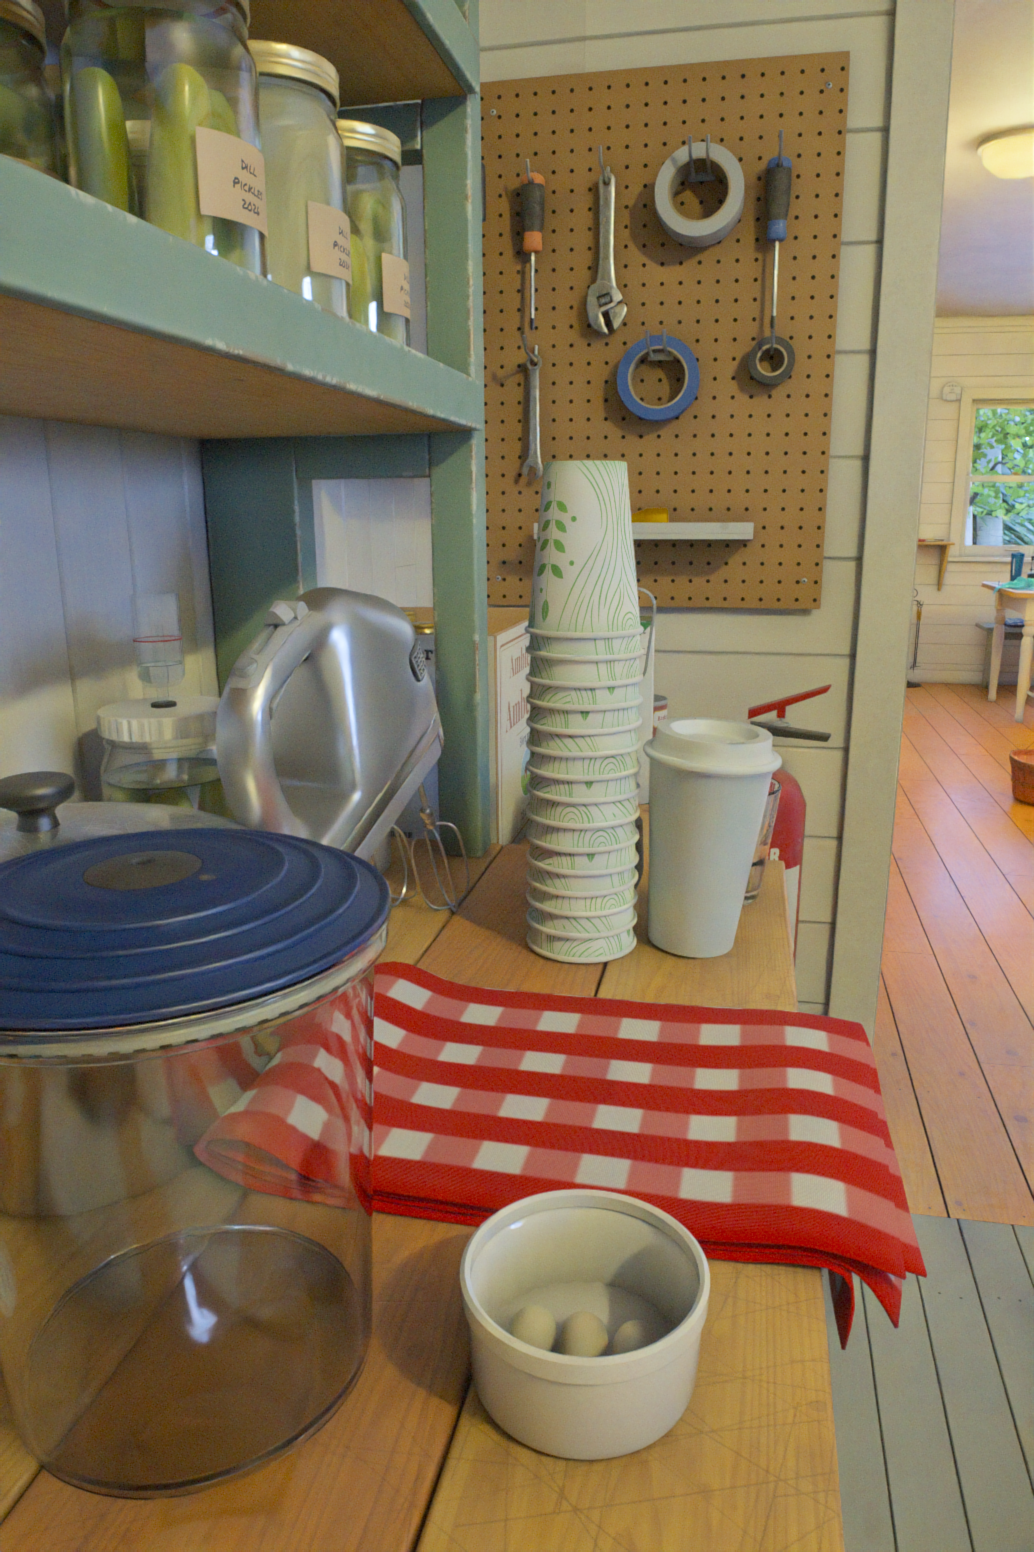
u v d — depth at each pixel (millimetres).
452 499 853
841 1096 525
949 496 7029
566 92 1363
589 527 641
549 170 1392
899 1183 473
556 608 655
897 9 1261
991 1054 2287
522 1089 541
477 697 892
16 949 280
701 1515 312
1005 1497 1234
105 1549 301
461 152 784
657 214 1362
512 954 726
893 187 1313
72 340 386
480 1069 561
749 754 669
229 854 346
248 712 545
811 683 1512
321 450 867
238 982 279
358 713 616
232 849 354
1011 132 3412
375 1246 434
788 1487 321
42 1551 300
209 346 410
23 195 299
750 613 1505
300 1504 317
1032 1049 2305
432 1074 555
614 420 1457
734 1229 426
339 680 608
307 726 617
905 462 1393
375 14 641
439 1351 378
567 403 1465
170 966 278
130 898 306
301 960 293
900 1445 1313
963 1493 1243
